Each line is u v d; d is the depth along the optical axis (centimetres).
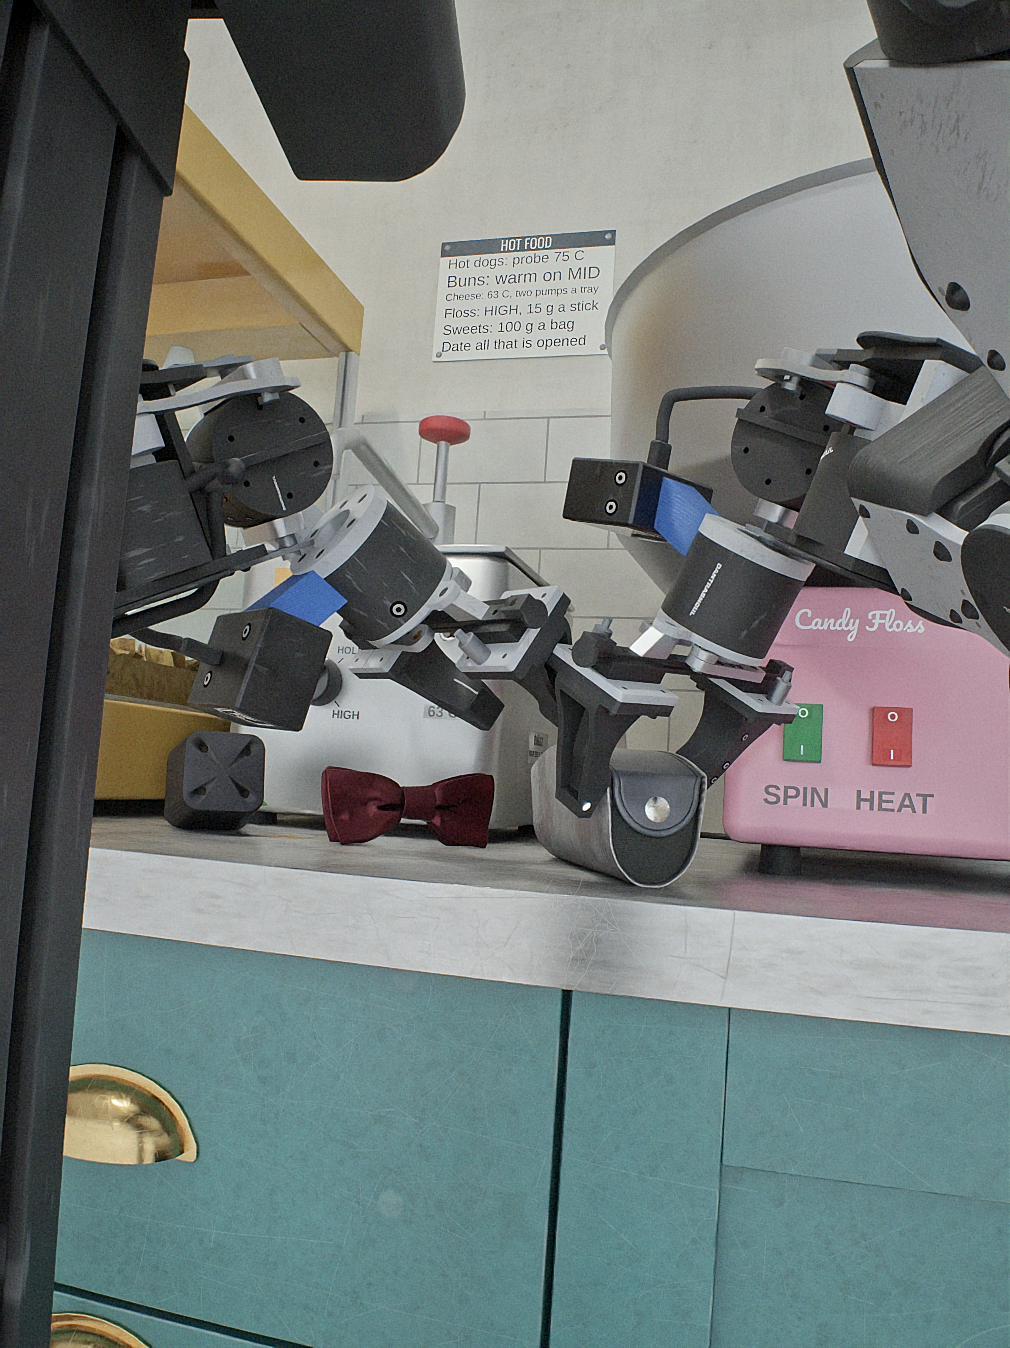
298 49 15.5
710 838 103.7
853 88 21.5
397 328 121.8
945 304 23.5
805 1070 42.9
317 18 14.8
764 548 45.9
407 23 15.4
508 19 123.1
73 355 14.5
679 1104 44.0
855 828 58.8
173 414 41.5
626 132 117.3
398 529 47.4
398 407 120.4
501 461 115.5
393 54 15.9
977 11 17.1
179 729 82.2
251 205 89.5
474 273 119.7
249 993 49.7
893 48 19.2
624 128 117.4
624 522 50.0
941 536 29.8
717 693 53.9
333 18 14.8
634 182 116.3
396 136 17.8
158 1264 49.3
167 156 16.8
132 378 16.4
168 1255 49.2
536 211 119.0
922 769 58.2
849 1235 42.3
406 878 46.1
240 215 87.8
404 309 121.8
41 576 14.0
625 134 117.3
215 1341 48.1
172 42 16.6
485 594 74.7
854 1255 42.2
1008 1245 40.7
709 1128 43.6
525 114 120.9
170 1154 48.6
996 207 19.7
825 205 54.9
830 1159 42.2
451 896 45.1
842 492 38.2
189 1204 49.2
